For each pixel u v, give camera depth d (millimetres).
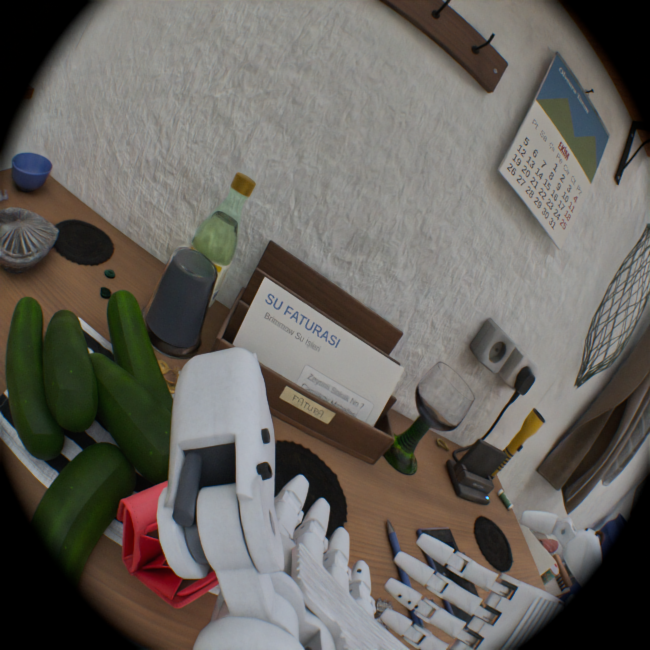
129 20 341
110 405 180
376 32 387
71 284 303
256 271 428
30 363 158
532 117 405
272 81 411
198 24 365
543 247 509
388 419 447
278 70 406
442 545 189
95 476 146
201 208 472
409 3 351
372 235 497
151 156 436
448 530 376
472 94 420
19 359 151
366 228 493
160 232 480
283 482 311
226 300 525
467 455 501
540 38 368
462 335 562
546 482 767
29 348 166
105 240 414
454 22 359
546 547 728
